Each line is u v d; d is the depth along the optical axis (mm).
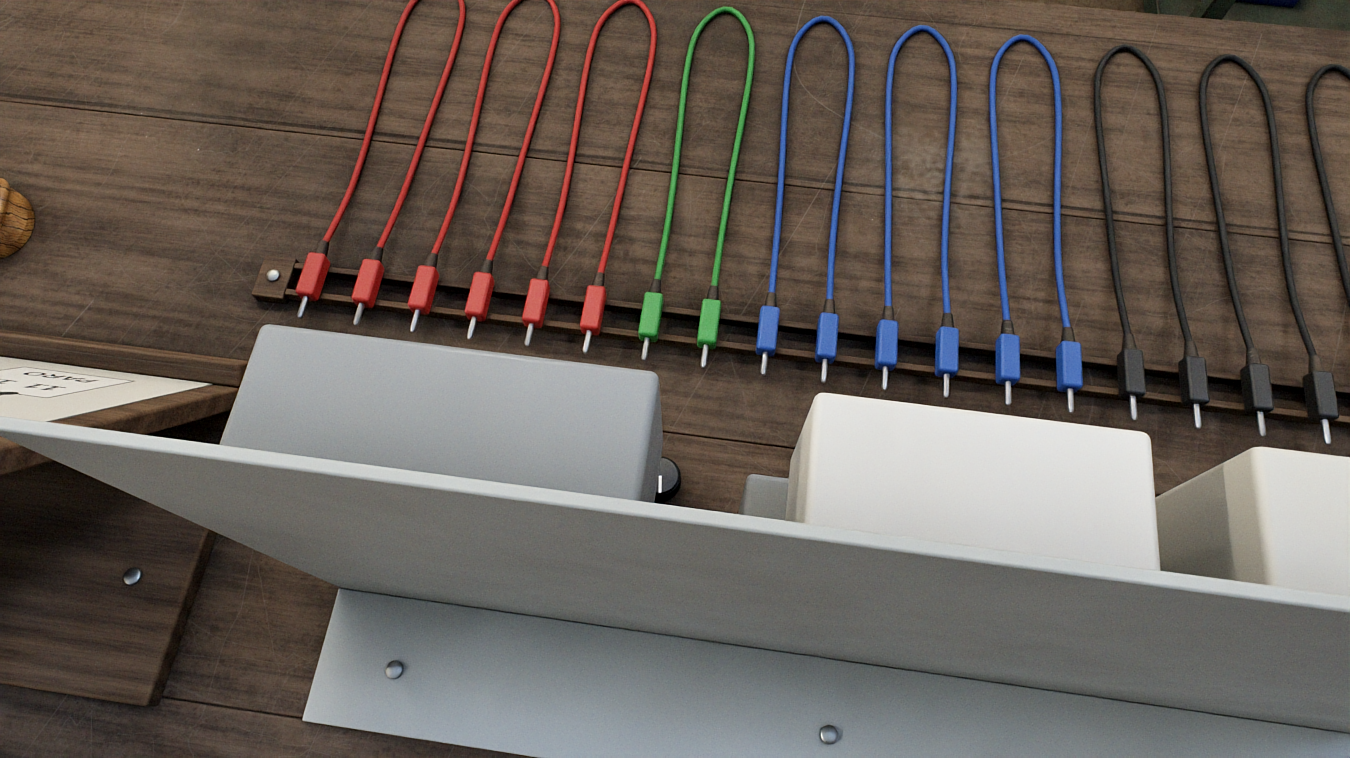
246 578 468
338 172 568
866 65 595
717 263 525
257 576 468
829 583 259
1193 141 567
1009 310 522
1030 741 427
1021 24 607
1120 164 561
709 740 430
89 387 438
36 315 531
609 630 451
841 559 226
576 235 547
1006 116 577
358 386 282
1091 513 262
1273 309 520
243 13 622
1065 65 593
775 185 559
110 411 397
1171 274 525
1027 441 271
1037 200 552
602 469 270
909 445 271
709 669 442
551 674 443
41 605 452
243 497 263
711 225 548
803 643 403
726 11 613
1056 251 532
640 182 561
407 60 603
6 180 570
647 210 553
